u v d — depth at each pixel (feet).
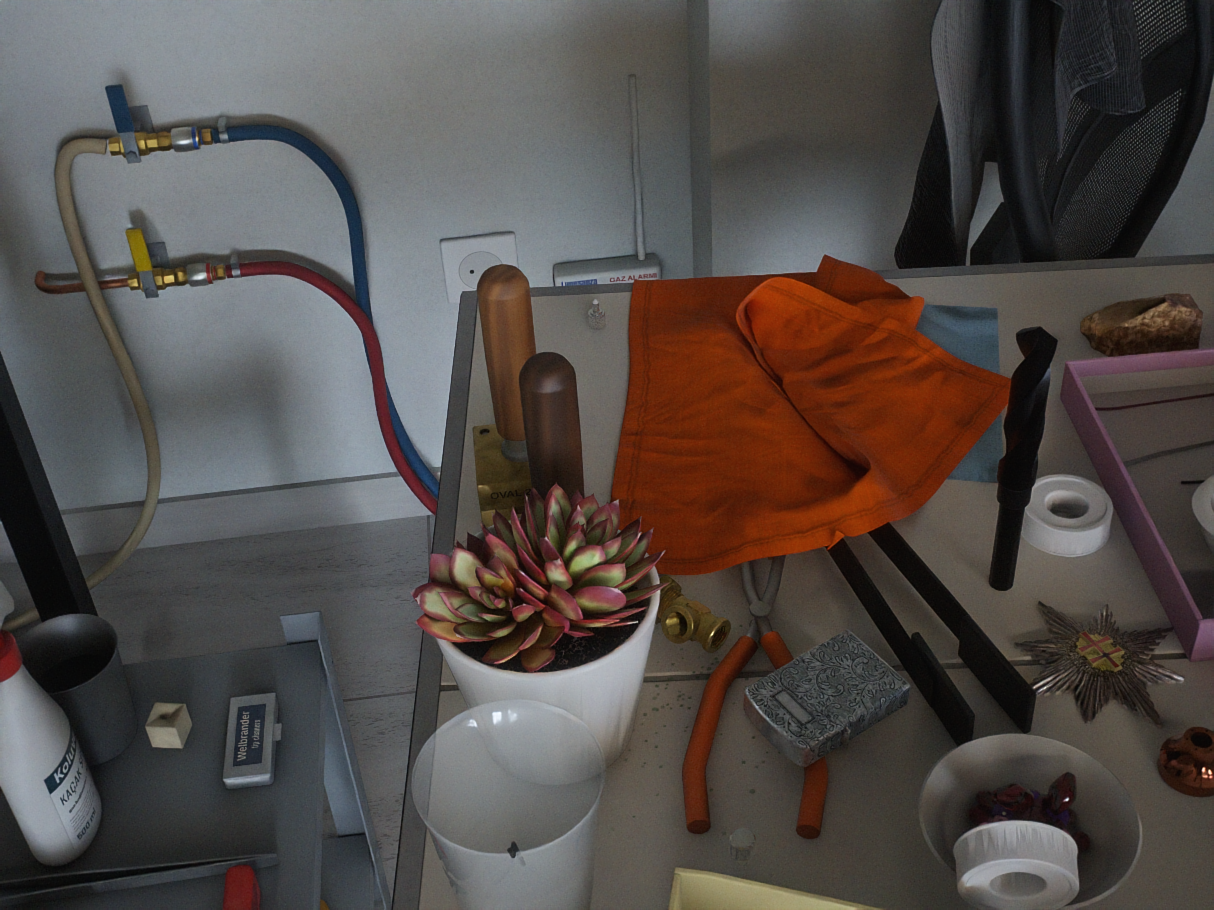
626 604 2.168
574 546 2.165
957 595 2.556
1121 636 2.439
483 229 5.709
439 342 5.999
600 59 5.342
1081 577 2.572
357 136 5.419
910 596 2.560
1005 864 1.932
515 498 2.675
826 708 2.280
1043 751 2.234
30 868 3.757
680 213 5.761
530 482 2.656
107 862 3.759
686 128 5.545
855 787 2.271
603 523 2.208
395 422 6.127
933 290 3.226
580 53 5.320
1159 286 3.194
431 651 2.523
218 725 4.073
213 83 5.237
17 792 3.564
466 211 5.654
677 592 2.510
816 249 5.378
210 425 6.121
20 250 5.546
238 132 5.214
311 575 6.254
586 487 2.810
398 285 5.817
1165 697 2.369
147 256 5.403
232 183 5.477
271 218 5.581
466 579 2.174
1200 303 3.142
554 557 2.147
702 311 3.181
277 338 5.903
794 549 2.573
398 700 5.723
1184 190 5.950
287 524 6.441
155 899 3.671
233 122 5.333
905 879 2.148
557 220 5.720
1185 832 2.182
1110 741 2.310
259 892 3.630
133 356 5.880
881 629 2.482
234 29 5.128
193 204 5.511
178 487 6.296
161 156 5.382
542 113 5.444
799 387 2.911
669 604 2.493
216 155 5.403
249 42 5.162
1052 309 3.153
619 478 2.818
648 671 2.464
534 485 2.419
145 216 5.519
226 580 6.258
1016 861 1.917
